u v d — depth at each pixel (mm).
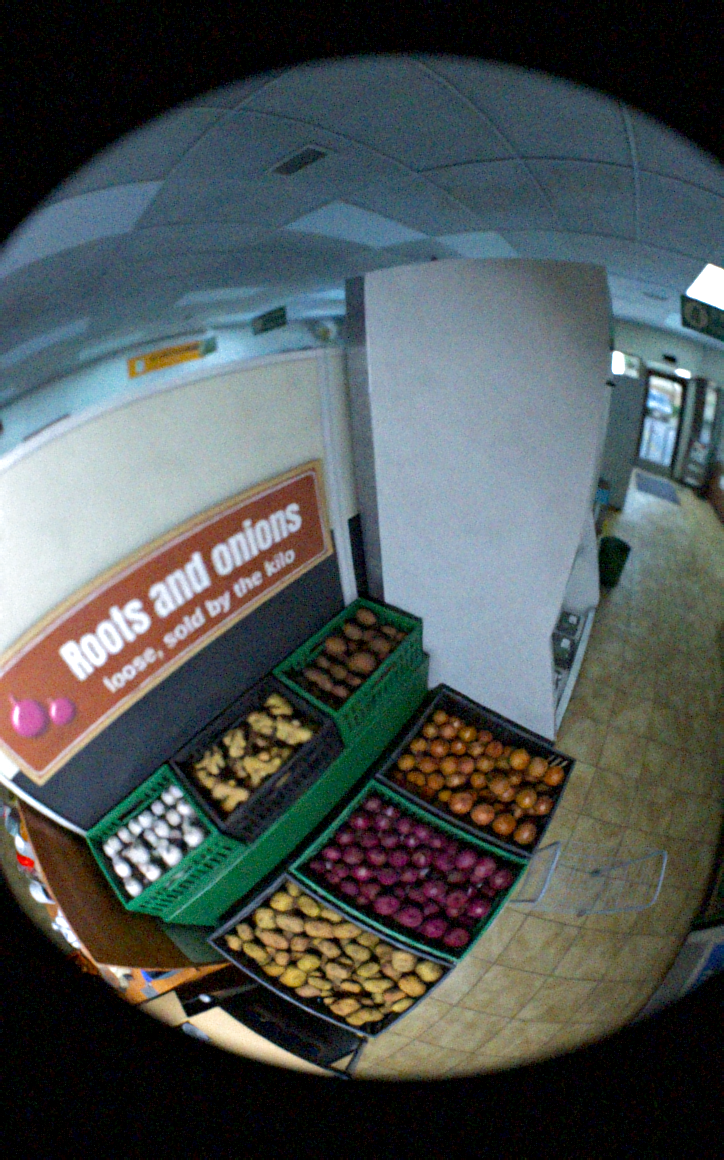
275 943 428
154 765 602
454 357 630
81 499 374
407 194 1194
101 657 448
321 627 1078
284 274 2809
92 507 398
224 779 655
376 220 1620
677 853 828
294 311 5499
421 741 1049
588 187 706
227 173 571
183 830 515
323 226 1626
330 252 2314
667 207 524
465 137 506
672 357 4012
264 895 526
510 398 616
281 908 538
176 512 557
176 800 574
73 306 1123
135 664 522
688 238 719
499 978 531
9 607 266
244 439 638
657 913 566
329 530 937
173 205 658
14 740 235
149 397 424
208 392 523
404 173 909
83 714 408
